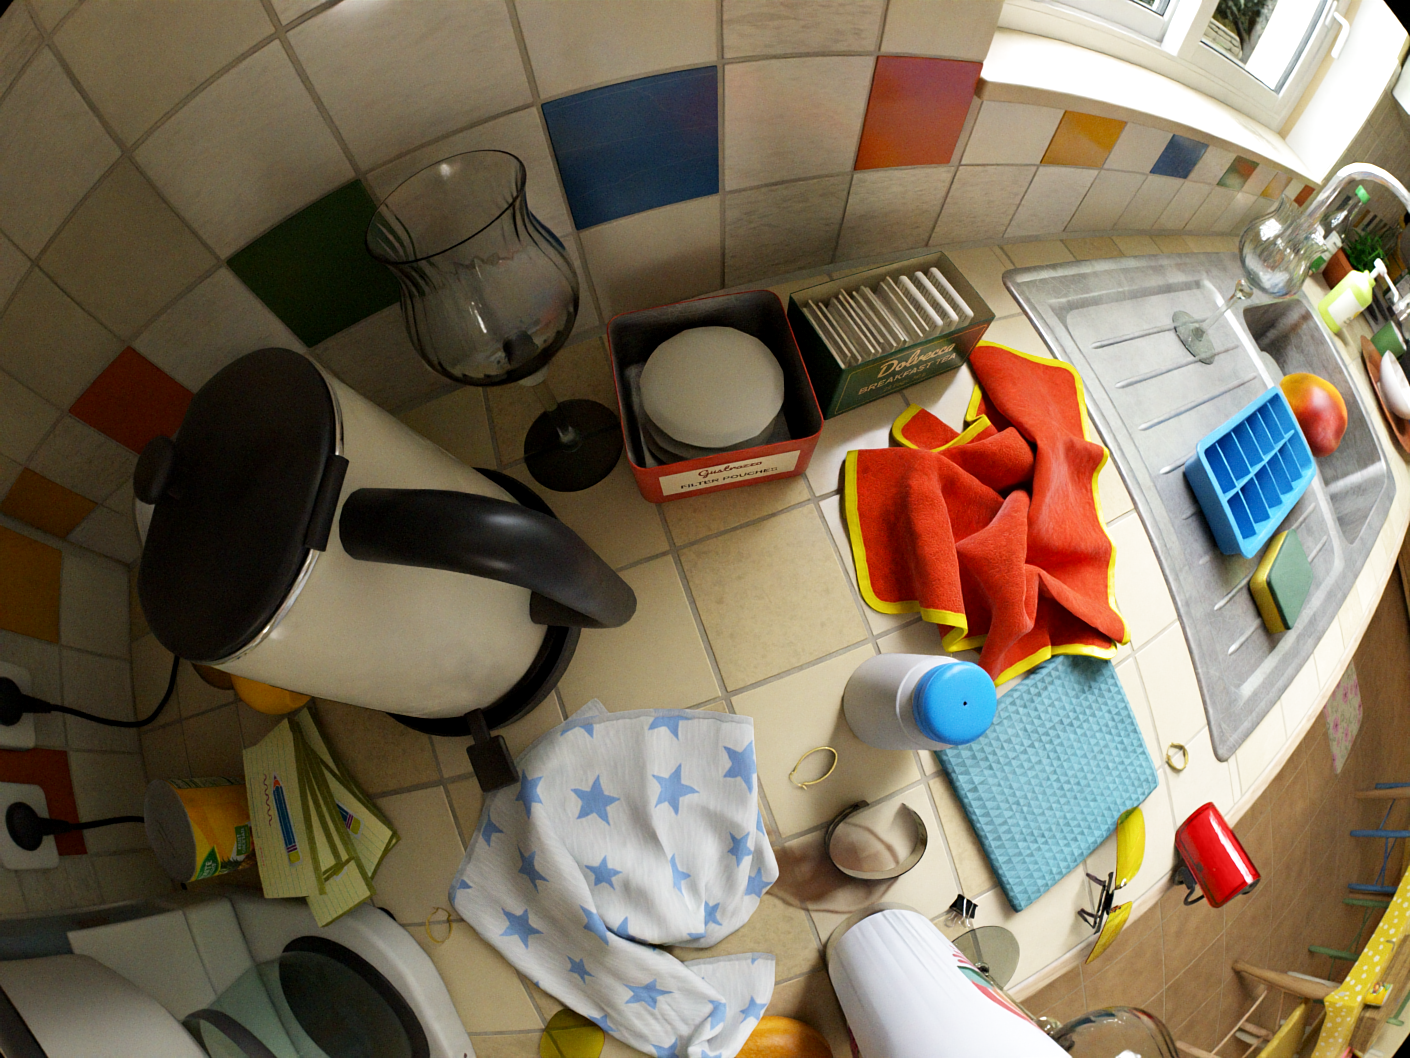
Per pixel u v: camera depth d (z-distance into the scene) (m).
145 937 0.133
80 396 0.182
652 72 0.208
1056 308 0.397
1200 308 0.413
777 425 0.367
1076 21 0.257
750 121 0.254
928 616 0.298
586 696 0.322
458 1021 0.241
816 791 0.300
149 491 0.109
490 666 0.254
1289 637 0.297
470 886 0.282
